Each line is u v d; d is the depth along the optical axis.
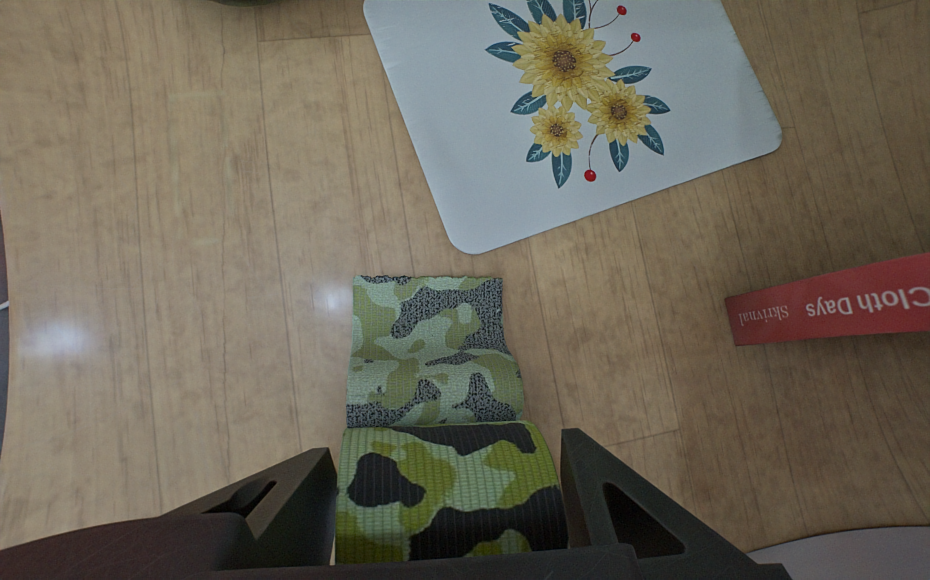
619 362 0.177
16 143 0.155
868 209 0.208
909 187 0.213
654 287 0.184
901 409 0.194
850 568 0.157
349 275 0.166
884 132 0.216
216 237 0.160
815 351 0.192
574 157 0.186
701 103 0.200
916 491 0.189
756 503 0.177
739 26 0.212
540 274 0.177
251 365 0.156
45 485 0.141
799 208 0.202
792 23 0.218
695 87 0.201
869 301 0.131
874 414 0.192
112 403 0.147
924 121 0.219
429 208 0.174
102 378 0.147
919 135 0.218
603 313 0.179
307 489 0.102
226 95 0.168
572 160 0.186
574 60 0.193
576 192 0.184
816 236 0.201
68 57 0.162
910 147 0.216
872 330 0.131
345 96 0.176
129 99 0.162
